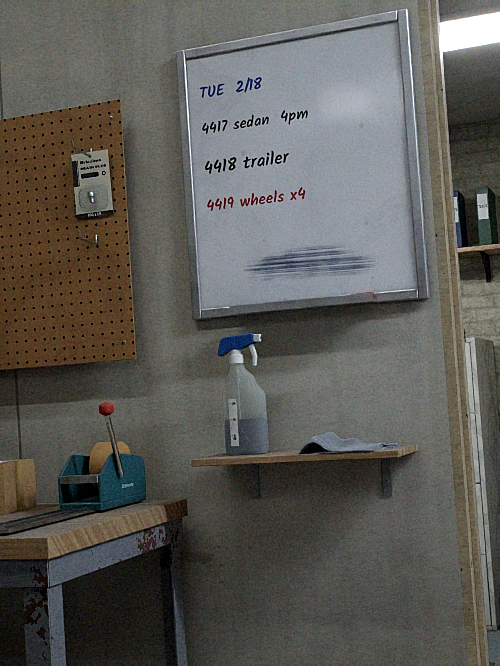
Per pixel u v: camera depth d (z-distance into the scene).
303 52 2.384
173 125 2.501
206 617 2.438
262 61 2.417
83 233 2.512
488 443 5.066
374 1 2.346
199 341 2.463
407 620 2.282
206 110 2.460
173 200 2.495
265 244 2.402
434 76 2.311
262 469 2.402
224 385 2.439
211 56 2.459
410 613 2.280
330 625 2.339
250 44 2.422
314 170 2.368
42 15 2.629
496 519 5.113
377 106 2.323
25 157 2.571
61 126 2.540
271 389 2.401
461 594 2.245
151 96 2.522
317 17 2.389
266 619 2.389
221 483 2.435
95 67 2.575
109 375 2.539
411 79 2.295
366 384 2.327
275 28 2.422
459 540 2.250
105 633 2.523
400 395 2.301
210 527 2.441
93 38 2.579
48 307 2.538
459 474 2.254
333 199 2.351
